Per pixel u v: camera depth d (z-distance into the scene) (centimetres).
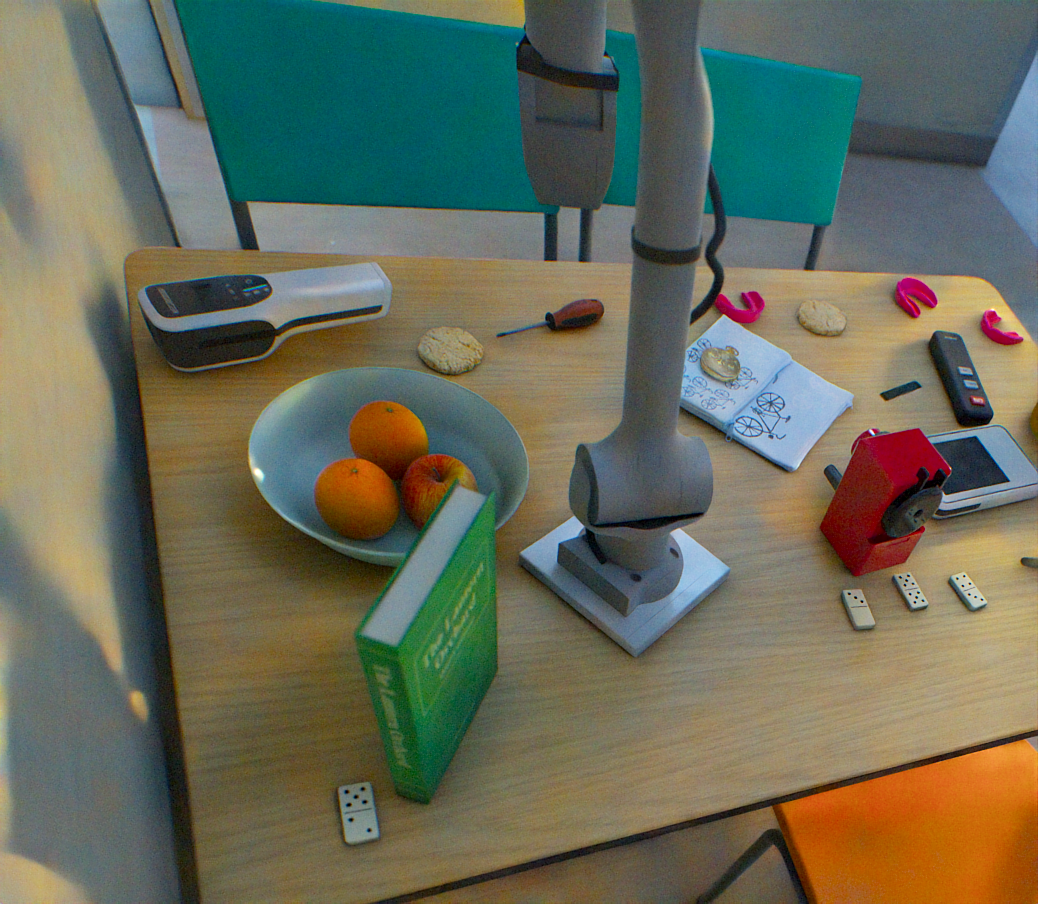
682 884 145.0
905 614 87.5
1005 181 318.8
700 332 101.0
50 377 57.4
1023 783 118.7
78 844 43.8
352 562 72.1
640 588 74.7
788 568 86.1
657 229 53.0
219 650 65.0
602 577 73.4
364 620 46.1
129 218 102.9
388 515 70.5
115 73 119.4
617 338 96.2
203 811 58.9
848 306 112.7
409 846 61.7
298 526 65.3
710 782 71.3
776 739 75.4
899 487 78.2
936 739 80.5
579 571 75.0
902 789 112.3
